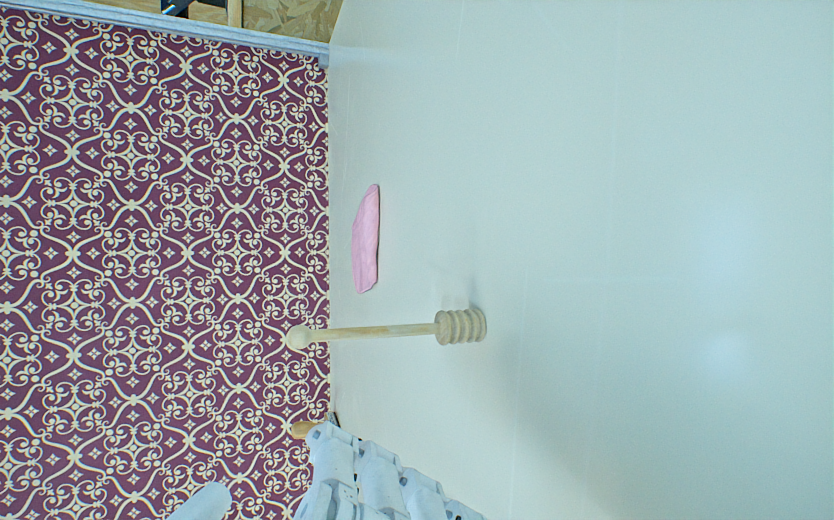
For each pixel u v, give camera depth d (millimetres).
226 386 705
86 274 636
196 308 689
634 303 146
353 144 567
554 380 186
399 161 385
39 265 616
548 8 188
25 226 610
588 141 166
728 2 116
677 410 131
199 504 122
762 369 109
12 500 604
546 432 191
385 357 432
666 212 134
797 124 102
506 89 219
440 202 300
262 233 726
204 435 693
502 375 225
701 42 123
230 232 708
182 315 682
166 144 674
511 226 216
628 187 148
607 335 157
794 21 102
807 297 100
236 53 712
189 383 686
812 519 99
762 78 108
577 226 172
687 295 128
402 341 381
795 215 102
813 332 99
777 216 106
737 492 115
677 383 131
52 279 621
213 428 698
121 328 652
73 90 631
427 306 324
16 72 607
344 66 620
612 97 154
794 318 102
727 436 117
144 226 663
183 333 683
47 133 620
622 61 150
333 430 156
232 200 709
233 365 709
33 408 613
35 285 614
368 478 147
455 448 280
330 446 144
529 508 204
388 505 129
